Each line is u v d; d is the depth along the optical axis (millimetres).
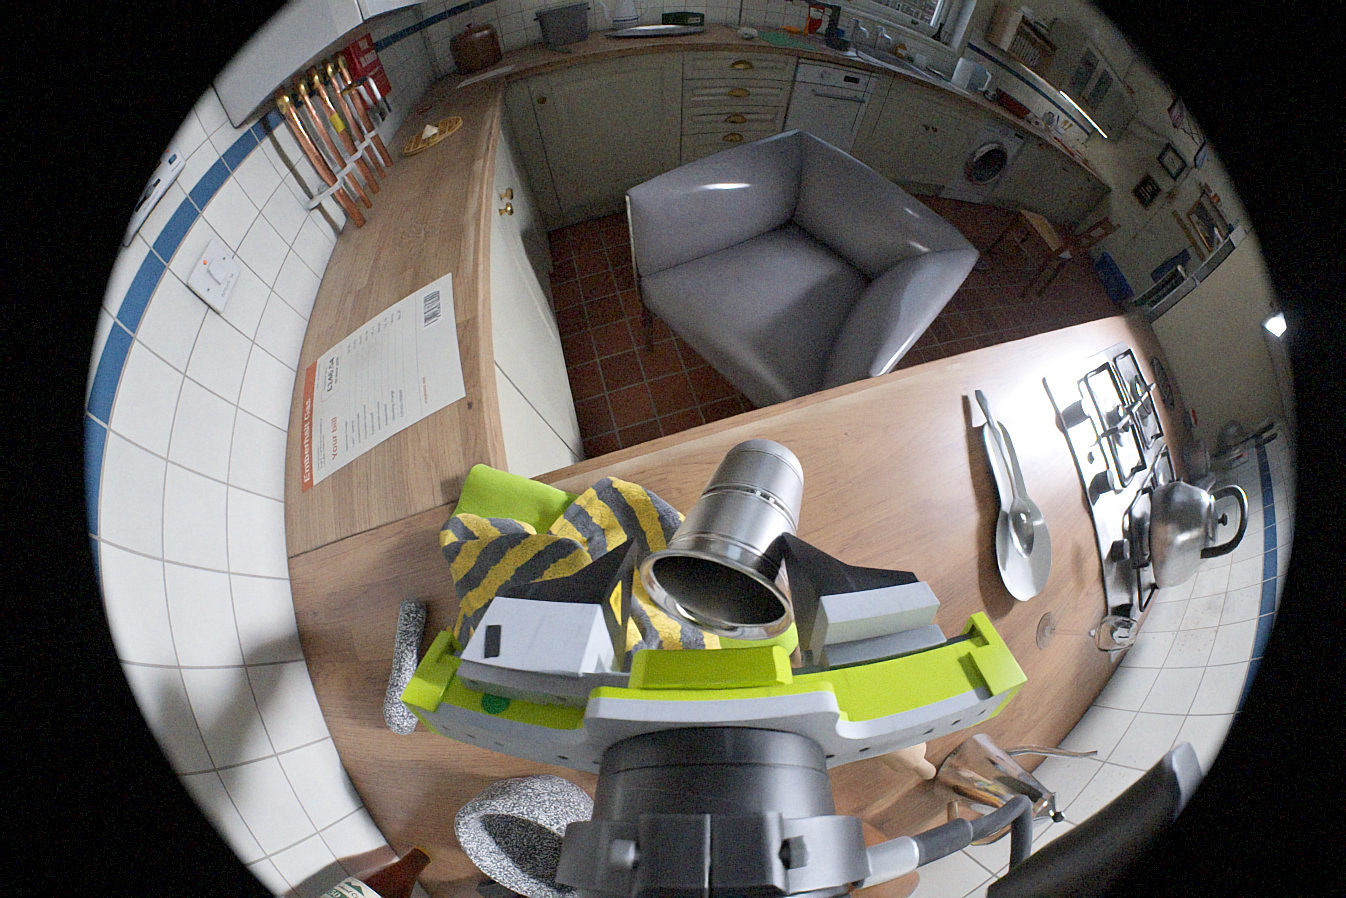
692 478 332
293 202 281
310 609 266
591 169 1286
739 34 812
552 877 157
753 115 1195
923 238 775
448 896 152
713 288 919
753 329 887
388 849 162
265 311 272
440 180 476
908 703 73
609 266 1521
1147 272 1402
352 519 304
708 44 791
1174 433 404
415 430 336
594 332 1416
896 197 771
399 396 345
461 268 401
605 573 129
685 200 764
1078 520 330
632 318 1439
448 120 552
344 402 342
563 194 1362
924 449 349
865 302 738
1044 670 273
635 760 58
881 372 584
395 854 164
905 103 1111
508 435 481
